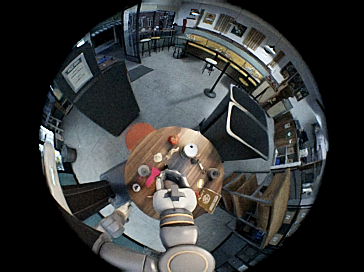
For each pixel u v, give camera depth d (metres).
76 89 0.191
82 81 0.205
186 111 1.433
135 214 0.815
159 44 2.038
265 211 0.304
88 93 0.324
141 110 1.273
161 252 0.585
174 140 0.441
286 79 0.696
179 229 0.073
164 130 0.489
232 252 0.397
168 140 0.449
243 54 1.459
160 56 1.919
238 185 0.988
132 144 0.695
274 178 0.495
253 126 0.571
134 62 1.646
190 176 0.447
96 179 0.802
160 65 1.735
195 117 1.436
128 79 0.617
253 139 0.680
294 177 0.850
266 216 0.277
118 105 0.735
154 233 0.758
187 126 1.356
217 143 0.628
